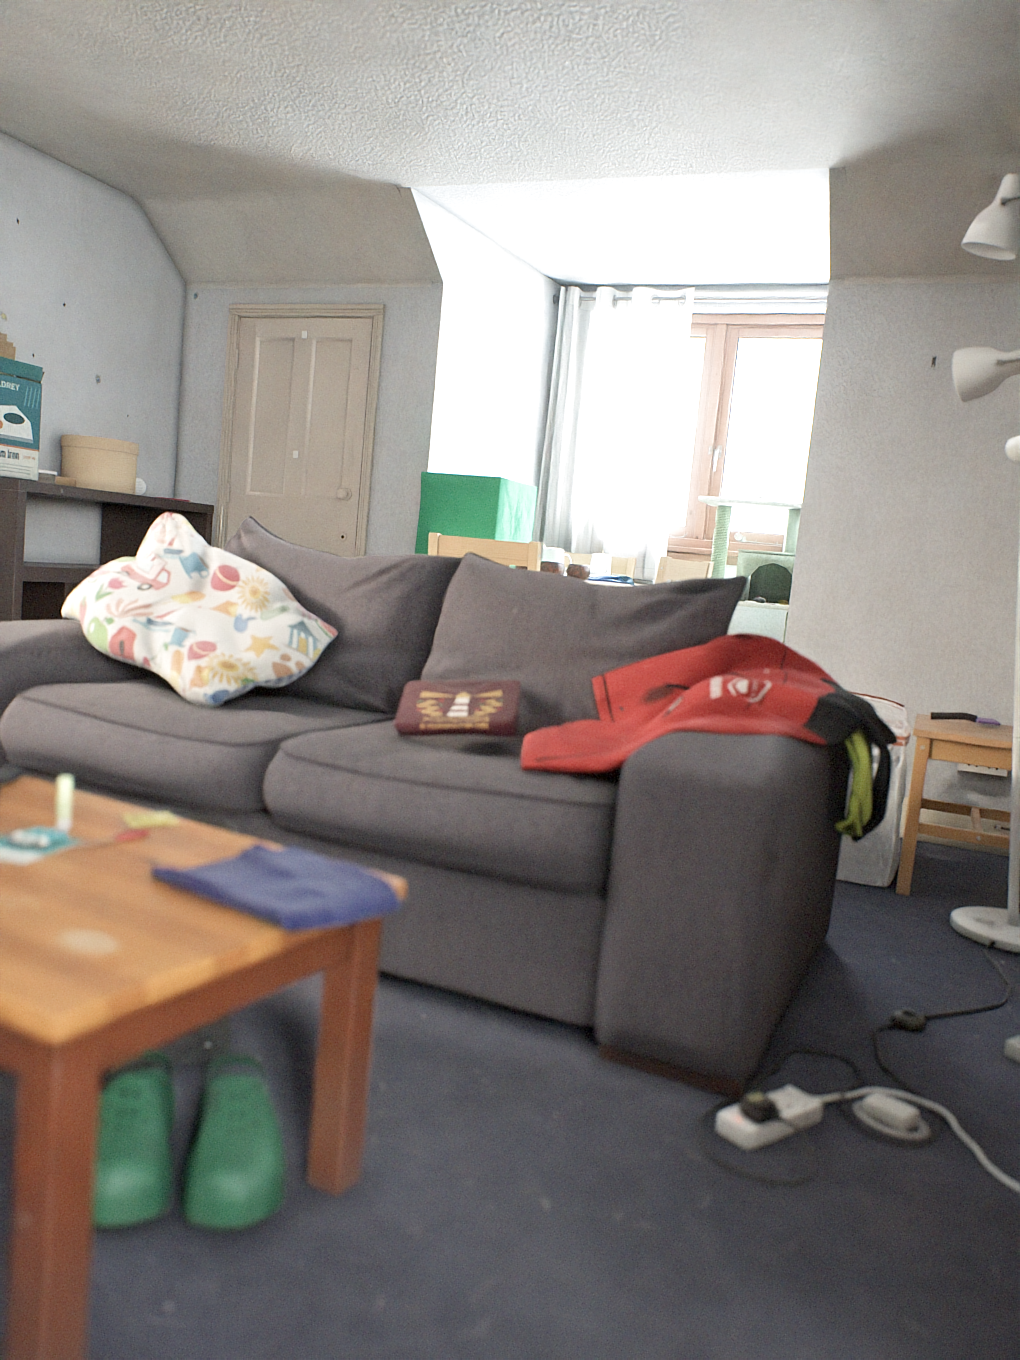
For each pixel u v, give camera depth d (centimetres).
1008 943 244.6
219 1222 119.0
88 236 394.7
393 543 417.5
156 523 266.5
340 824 184.3
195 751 201.1
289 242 408.8
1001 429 334.1
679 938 162.5
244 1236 120.4
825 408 353.5
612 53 260.8
